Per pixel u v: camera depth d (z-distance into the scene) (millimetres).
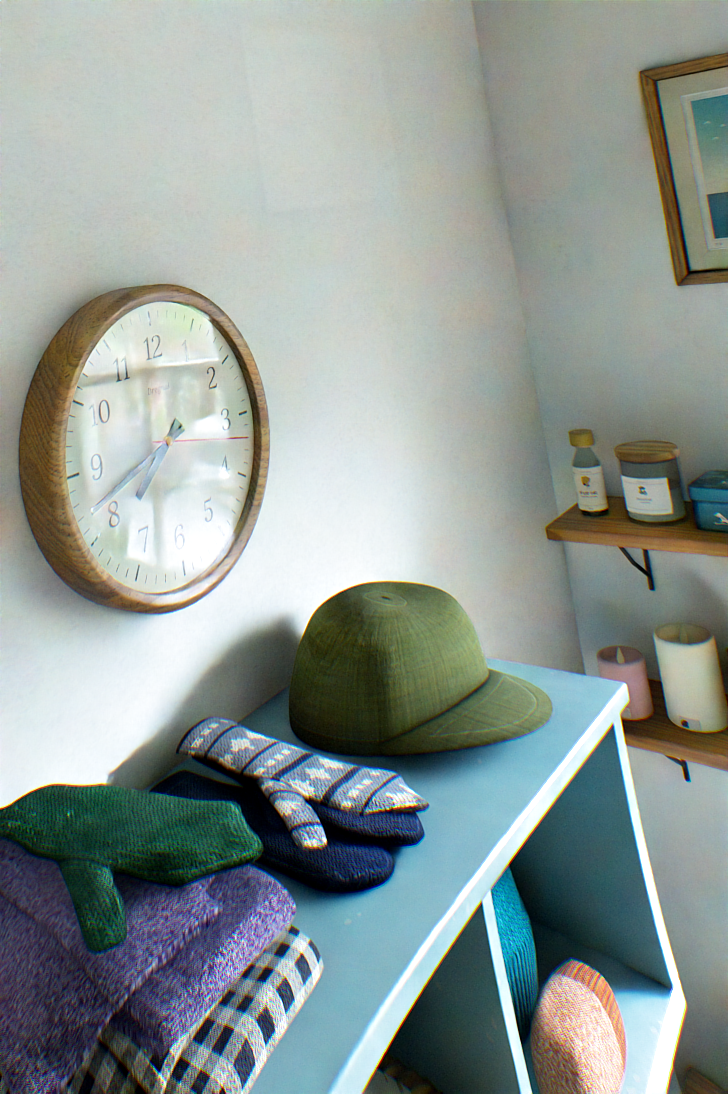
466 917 666
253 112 1101
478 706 854
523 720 826
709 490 1253
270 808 738
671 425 1397
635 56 1400
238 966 566
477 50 1547
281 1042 577
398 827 717
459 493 1307
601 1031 806
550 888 946
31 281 836
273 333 1069
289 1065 564
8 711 763
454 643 893
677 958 1449
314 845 693
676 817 1428
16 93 854
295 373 1087
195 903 595
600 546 1473
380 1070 742
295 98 1165
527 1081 721
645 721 1326
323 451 1104
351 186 1227
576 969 841
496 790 774
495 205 1515
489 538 1347
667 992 885
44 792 709
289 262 1109
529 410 1494
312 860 697
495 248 1493
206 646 927
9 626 774
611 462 1455
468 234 1437
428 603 941
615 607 1464
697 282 1344
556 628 1452
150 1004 544
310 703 884
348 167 1229
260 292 1063
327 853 702
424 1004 757
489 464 1379
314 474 1086
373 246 1244
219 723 853
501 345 1460
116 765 831
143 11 990
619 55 1414
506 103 1526
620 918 906
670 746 1270
